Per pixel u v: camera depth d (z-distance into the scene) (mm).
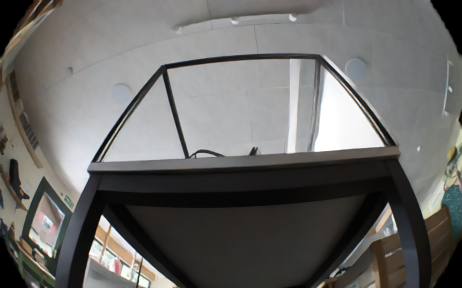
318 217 468
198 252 607
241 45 1769
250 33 1693
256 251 588
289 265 681
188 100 2136
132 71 1922
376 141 474
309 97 2061
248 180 355
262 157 377
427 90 1759
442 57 1316
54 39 1517
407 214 246
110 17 1518
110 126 2353
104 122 2316
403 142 2341
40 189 2515
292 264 675
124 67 1888
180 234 534
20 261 477
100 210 365
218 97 2110
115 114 2246
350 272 649
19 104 1815
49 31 1414
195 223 491
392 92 1901
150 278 5755
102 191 365
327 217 470
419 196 3252
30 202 2147
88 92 2045
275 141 2428
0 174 1261
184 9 1548
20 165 2013
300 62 1836
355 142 635
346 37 1611
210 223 487
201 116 2253
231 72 1940
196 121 2294
